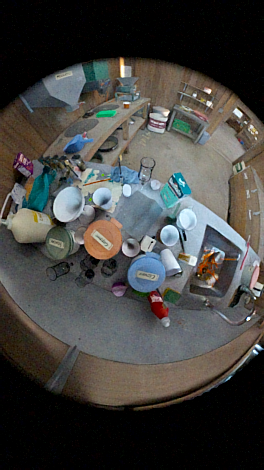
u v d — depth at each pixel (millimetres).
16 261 250
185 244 463
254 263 425
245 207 890
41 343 69
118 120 580
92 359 95
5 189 359
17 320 74
